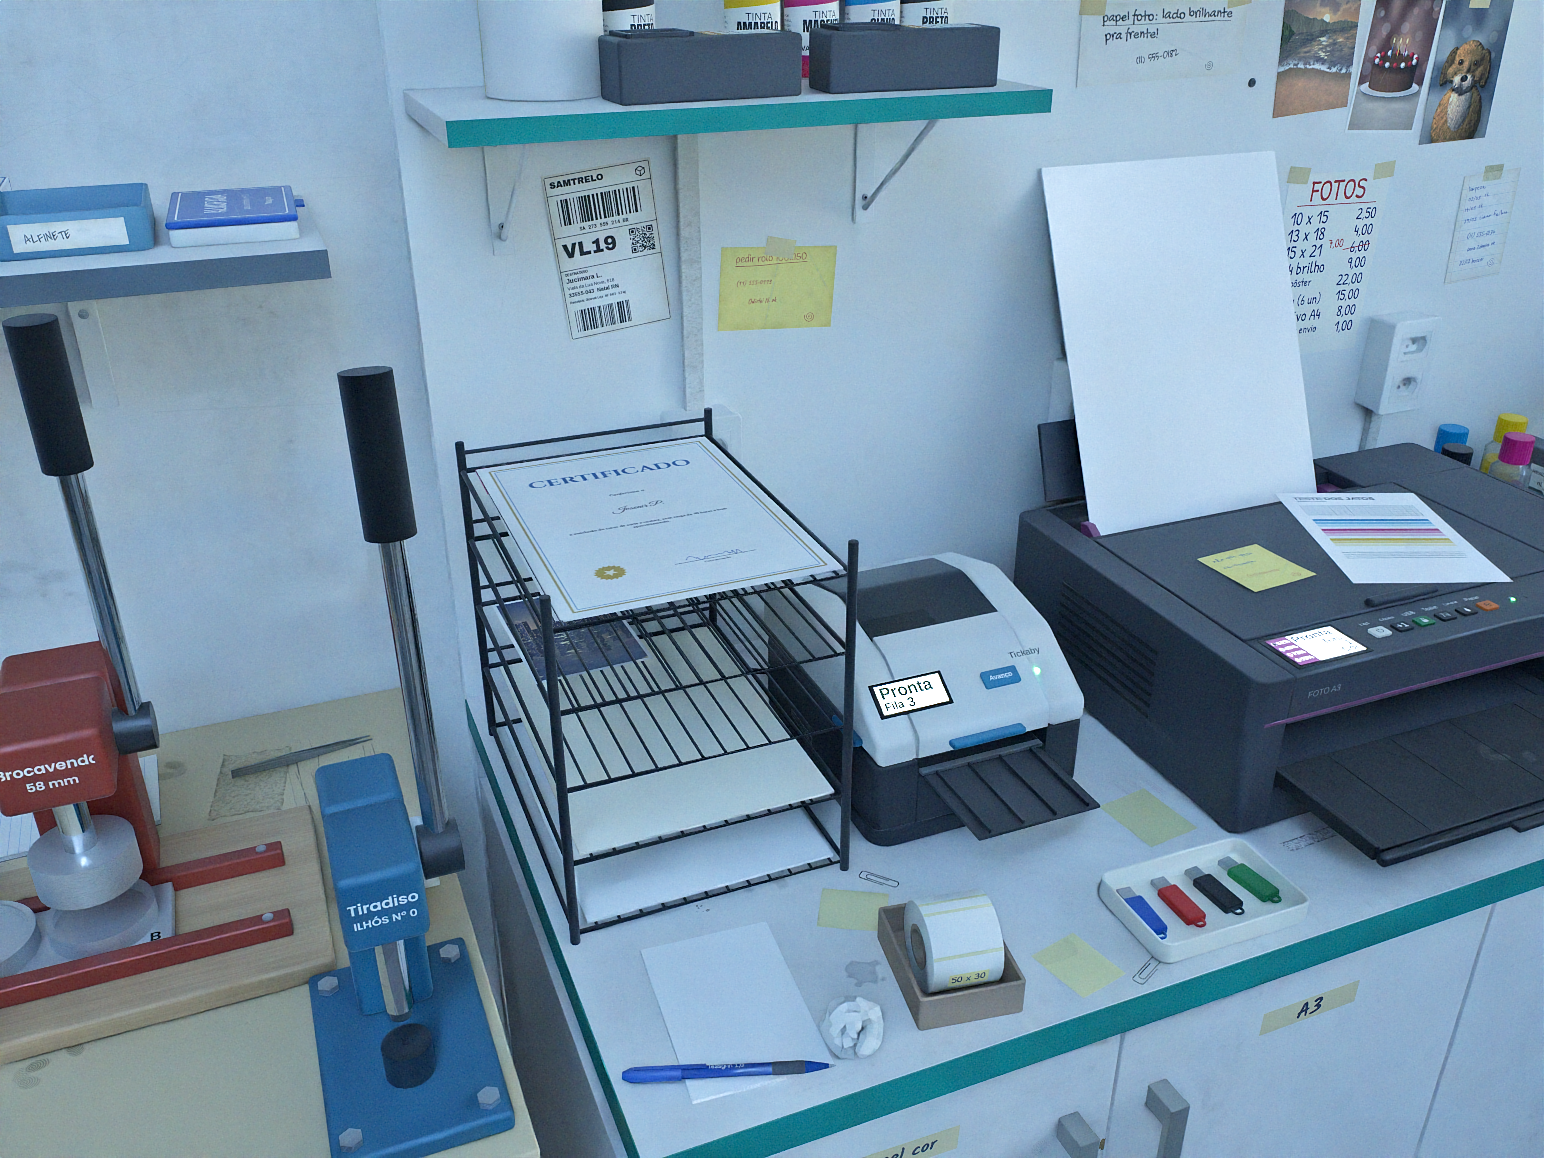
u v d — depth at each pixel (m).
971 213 1.316
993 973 0.937
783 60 1.010
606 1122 0.970
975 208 1.316
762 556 0.978
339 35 1.052
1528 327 1.698
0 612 1.136
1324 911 1.041
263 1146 0.818
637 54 0.961
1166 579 1.218
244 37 1.028
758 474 1.347
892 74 1.047
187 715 1.240
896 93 1.044
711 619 1.307
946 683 1.101
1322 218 1.491
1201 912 1.022
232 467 1.161
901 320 1.336
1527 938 1.169
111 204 0.967
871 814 1.092
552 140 0.935
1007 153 1.304
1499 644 1.151
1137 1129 1.054
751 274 1.251
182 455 1.140
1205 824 1.141
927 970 0.938
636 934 1.018
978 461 1.448
